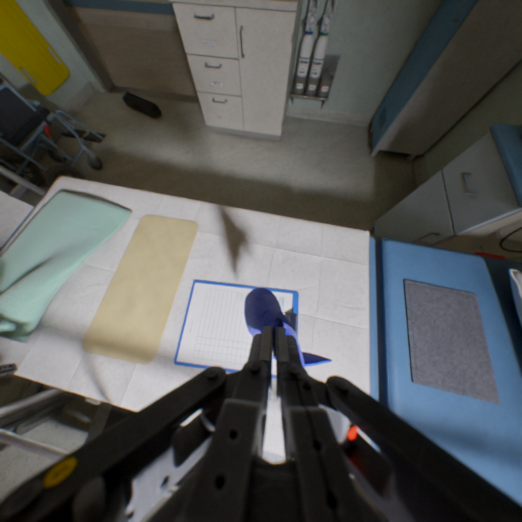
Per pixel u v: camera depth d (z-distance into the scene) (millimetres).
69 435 1011
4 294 408
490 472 347
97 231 526
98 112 2064
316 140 1855
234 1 1015
